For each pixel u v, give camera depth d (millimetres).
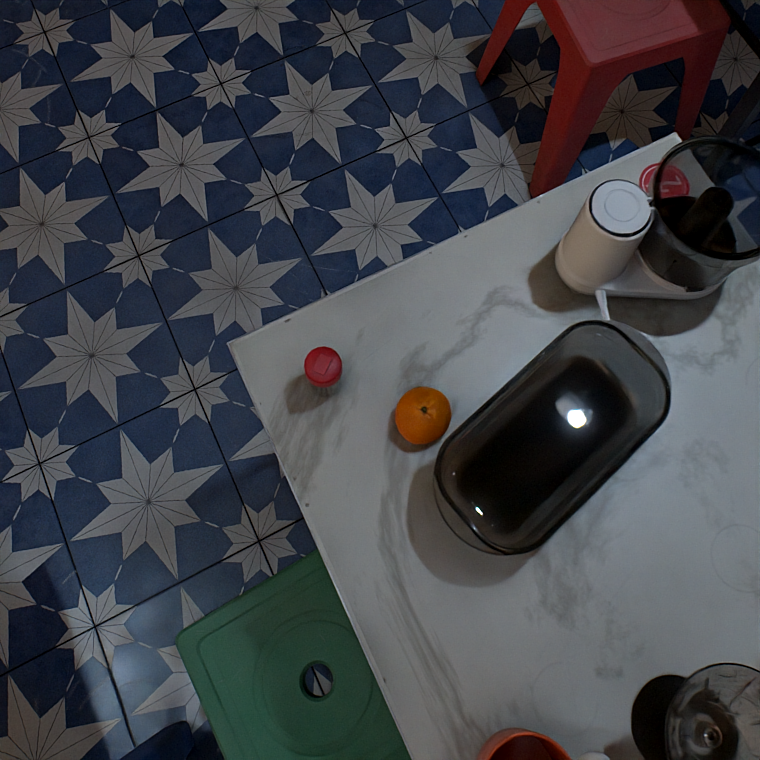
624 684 901
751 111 1601
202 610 1596
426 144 1990
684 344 1047
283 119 2011
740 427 1008
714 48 1646
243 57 2077
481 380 1026
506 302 1065
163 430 1724
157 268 1860
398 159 1974
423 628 919
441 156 1979
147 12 2125
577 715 889
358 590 933
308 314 1055
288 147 1982
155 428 1726
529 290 1072
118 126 1997
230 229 1899
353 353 1036
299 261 1871
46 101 2020
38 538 1641
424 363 1033
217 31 2106
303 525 1657
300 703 1147
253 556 1634
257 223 1905
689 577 943
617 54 1560
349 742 1130
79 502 1668
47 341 1793
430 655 909
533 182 1917
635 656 911
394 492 974
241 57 2077
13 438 1714
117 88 2037
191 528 1652
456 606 928
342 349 1038
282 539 1647
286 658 1166
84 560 1627
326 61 2076
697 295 1045
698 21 1591
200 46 2088
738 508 972
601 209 932
